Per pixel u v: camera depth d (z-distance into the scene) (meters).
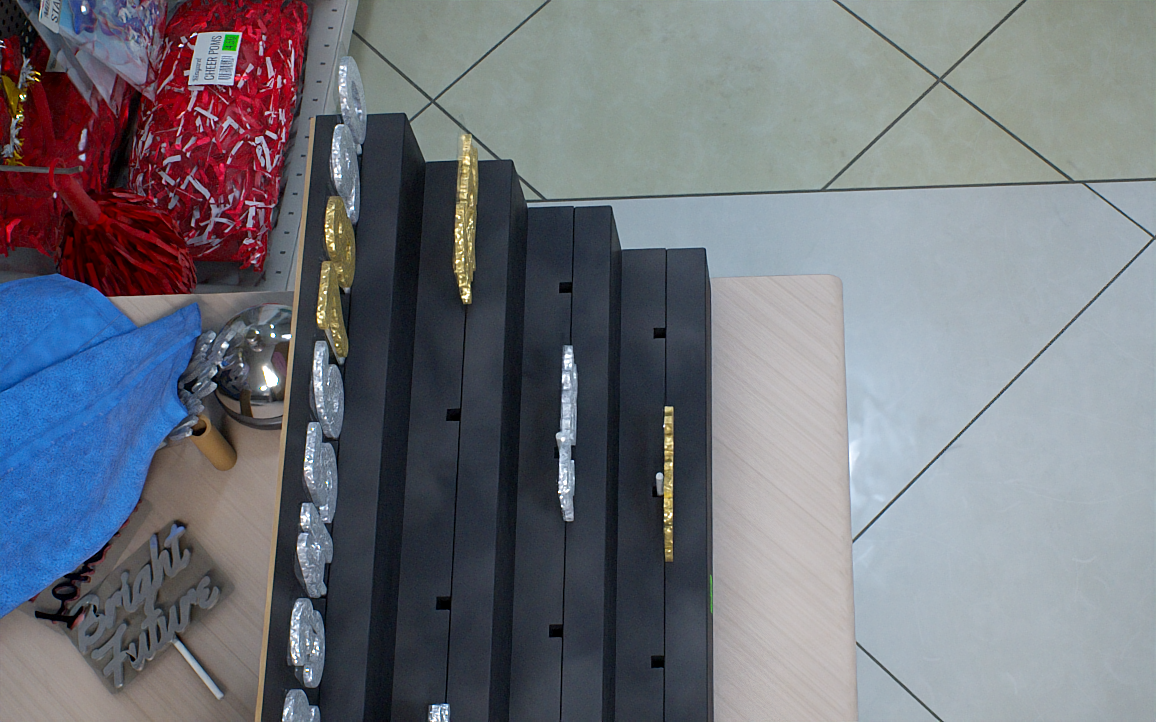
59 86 2.078
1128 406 2.071
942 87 2.263
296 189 2.103
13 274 2.103
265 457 1.186
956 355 2.120
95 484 1.172
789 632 1.100
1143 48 2.252
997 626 1.990
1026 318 2.128
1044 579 2.004
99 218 1.782
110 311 1.237
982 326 2.131
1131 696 1.943
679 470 1.083
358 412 0.929
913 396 2.106
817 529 1.123
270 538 1.163
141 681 1.135
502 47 2.362
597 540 1.009
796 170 2.241
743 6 2.344
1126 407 2.071
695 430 1.092
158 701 1.129
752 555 1.122
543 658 0.986
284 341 1.165
